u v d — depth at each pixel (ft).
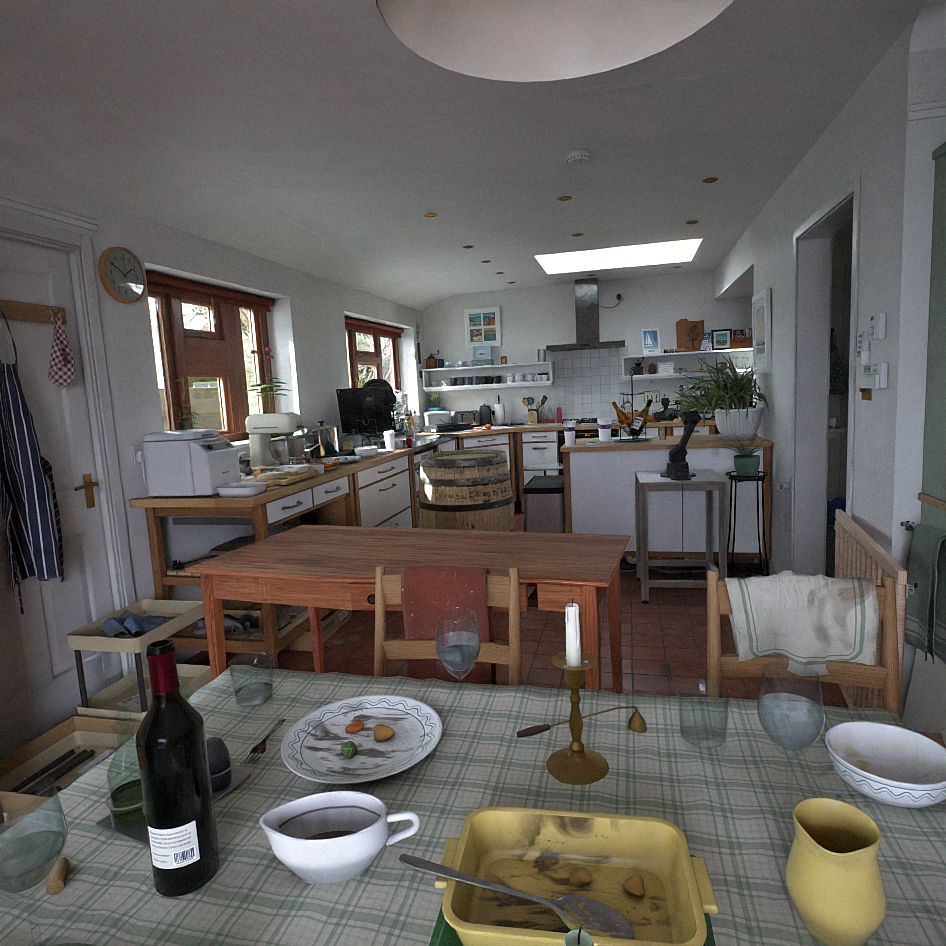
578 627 3.012
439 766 3.186
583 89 7.515
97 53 6.211
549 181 10.861
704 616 11.481
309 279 15.181
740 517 13.309
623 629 11.079
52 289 8.538
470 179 10.541
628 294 21.731
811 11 6.133
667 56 6.847
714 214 13.672
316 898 2.376
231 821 2.839
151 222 10.142
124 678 9.118
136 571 9.690
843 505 12.037
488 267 18.364
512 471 21.324
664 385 21.855
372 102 7.565
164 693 2.400
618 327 21.959
